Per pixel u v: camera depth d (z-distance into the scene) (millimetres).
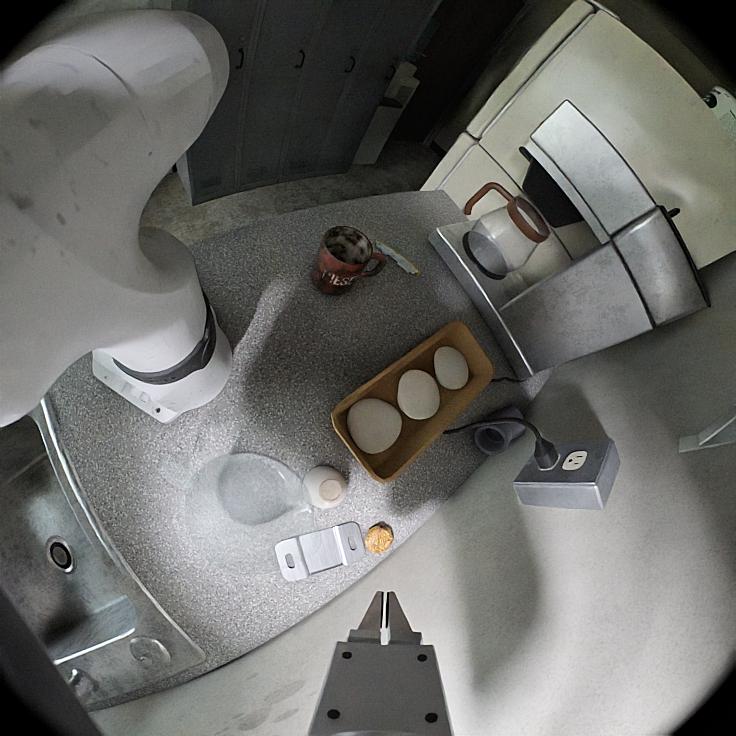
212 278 399
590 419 371
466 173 667
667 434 210
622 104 247
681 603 67
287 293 440
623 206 253
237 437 356
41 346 51
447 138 2343
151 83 51
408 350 495
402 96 1423
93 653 154
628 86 206
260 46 631
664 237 222
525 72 354
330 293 458
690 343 278
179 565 274
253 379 385
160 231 165
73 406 269
